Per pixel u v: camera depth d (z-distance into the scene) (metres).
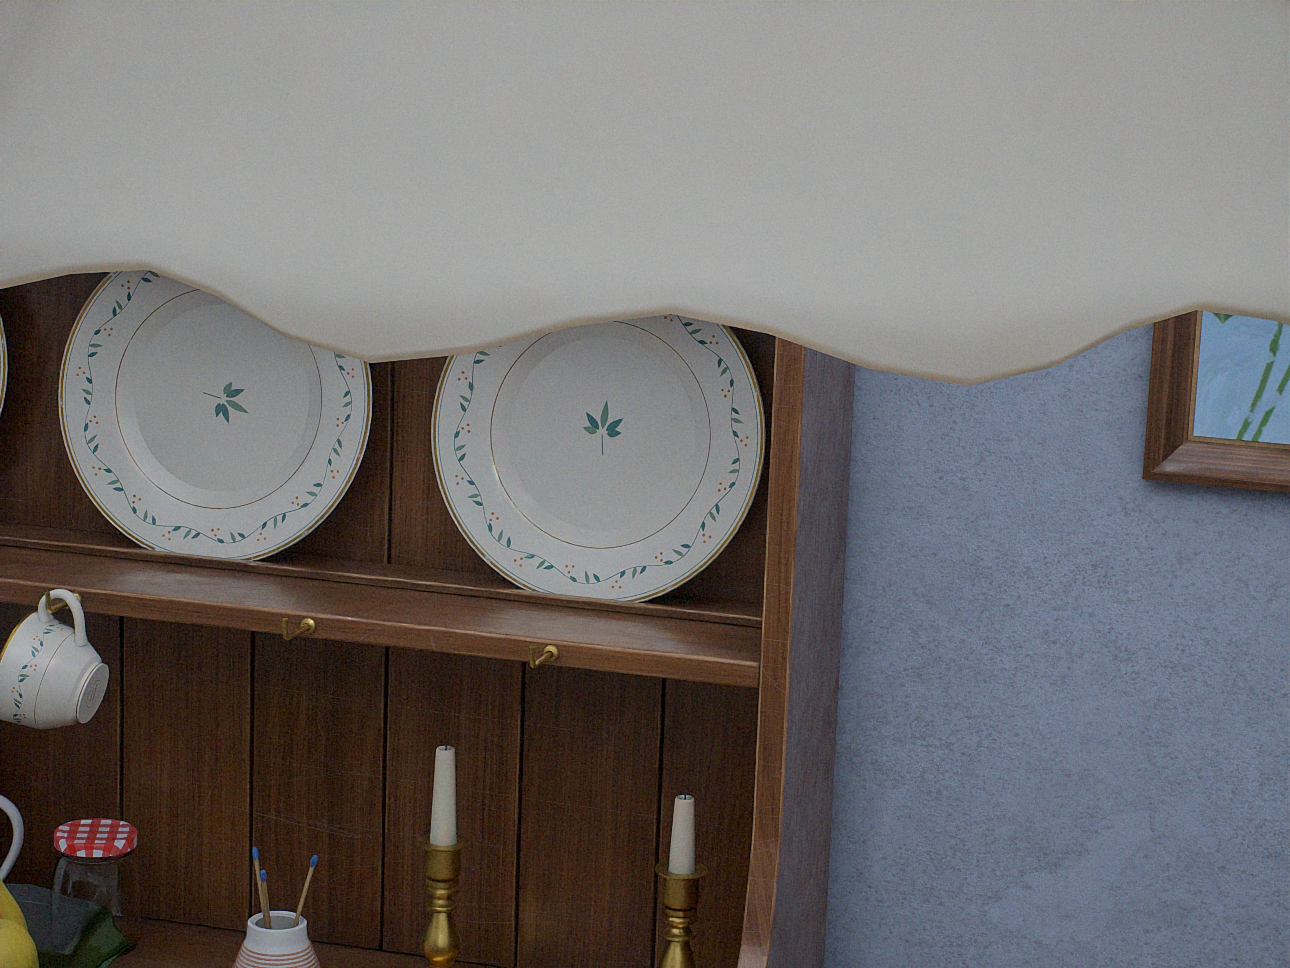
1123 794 2.503
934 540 2.502
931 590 2.511
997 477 2.478
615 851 2.583
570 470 2.499
